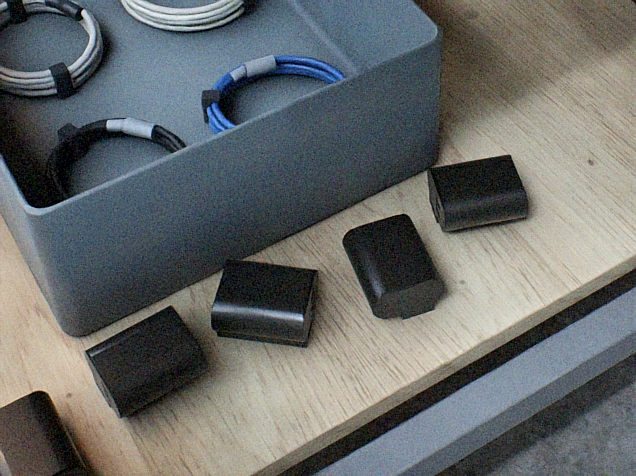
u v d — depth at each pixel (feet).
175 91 2.920
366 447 2.304
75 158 2.741
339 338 2.415
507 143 2.810
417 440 2.314
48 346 2.402
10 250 2.580
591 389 2.996
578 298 2.541
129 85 2.936
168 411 2.294
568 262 2.555
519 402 2.382
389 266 2.412
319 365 2.369
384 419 2.935
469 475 2.827
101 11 3.141
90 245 2.258
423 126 2.630
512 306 2.472
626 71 2.990
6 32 3.081
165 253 2.394
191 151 2.262
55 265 2.243
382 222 2.496
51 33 3.078
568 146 2.803
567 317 3.154
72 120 2.848
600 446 2.882
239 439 2.251
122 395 2.209
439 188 2.564
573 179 2.727
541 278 2.524
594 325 2.508
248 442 2.247
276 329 2.336
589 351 2.461
